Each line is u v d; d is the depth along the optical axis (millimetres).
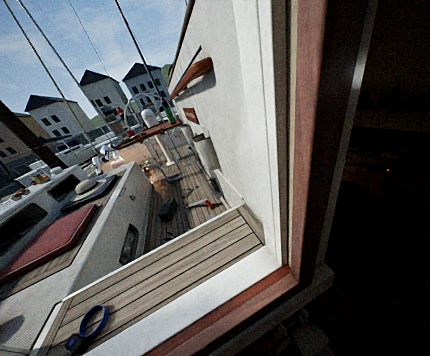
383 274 1082
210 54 329
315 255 260
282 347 568
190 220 1217
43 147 4707
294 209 204
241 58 173
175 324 310
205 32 307
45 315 493
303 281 300
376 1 118
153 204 1618
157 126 2039
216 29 265
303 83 119
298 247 236
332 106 123
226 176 756
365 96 782
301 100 127
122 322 402
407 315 979
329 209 246
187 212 1316
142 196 1624
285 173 204
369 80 766
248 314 282
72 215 985
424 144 869
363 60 139
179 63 630
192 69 351
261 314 297
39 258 714
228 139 470
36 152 4615
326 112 124
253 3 128
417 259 814
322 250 318
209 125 619
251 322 297
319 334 555
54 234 843
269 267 342
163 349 287
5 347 386
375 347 919
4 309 570
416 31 564
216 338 269
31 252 760
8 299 607
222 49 275
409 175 935
